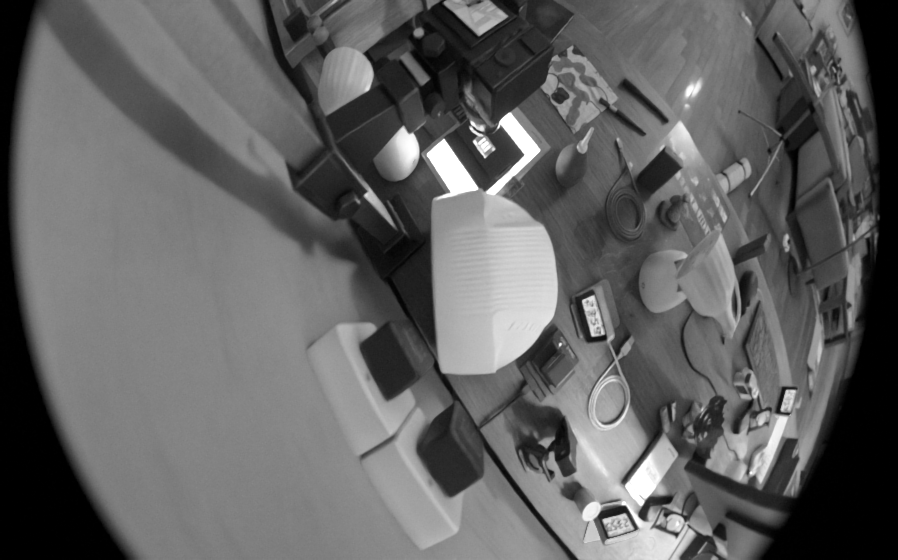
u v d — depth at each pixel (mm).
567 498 292
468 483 147
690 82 1320
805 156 688
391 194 510
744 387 232
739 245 360
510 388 377
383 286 519
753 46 1370
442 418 200
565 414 348
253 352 125
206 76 107
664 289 326
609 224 434
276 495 74
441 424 185
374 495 133
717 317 200
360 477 136
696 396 294
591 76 540
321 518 85
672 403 298
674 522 165
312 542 68
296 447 109
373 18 670
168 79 133
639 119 493
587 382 359
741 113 1159
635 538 215
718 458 216
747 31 1442
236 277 145
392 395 176
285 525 64
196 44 92
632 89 509
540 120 520
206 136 173
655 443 281
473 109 358
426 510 130
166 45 136
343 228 474
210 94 202
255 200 220
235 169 205
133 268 62
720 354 304
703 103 1258
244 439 80
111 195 58
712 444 182
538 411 358
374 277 495
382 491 138
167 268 86
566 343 377
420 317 433
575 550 243
